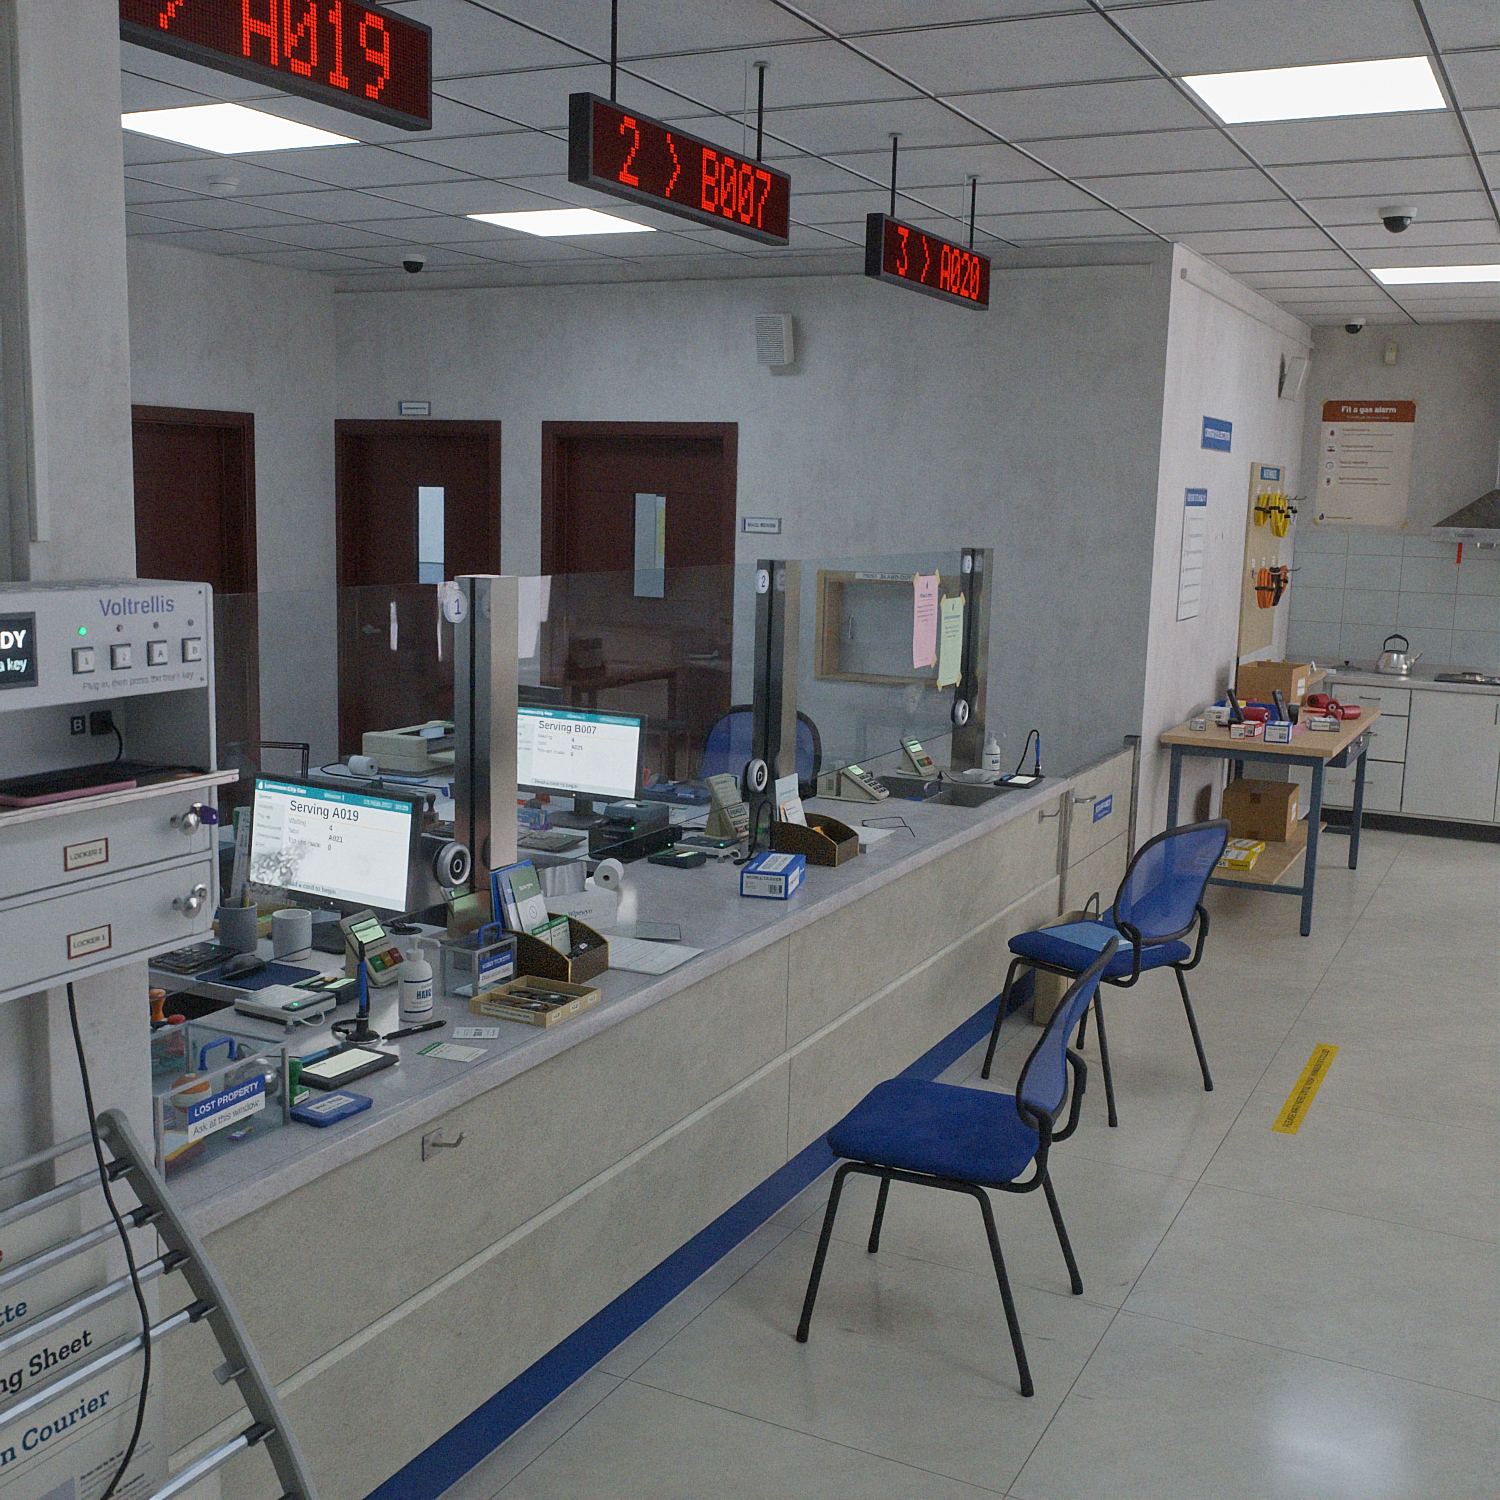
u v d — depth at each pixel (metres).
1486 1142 4.764
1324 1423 3.286
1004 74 4.033
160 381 7.506
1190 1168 4.521
